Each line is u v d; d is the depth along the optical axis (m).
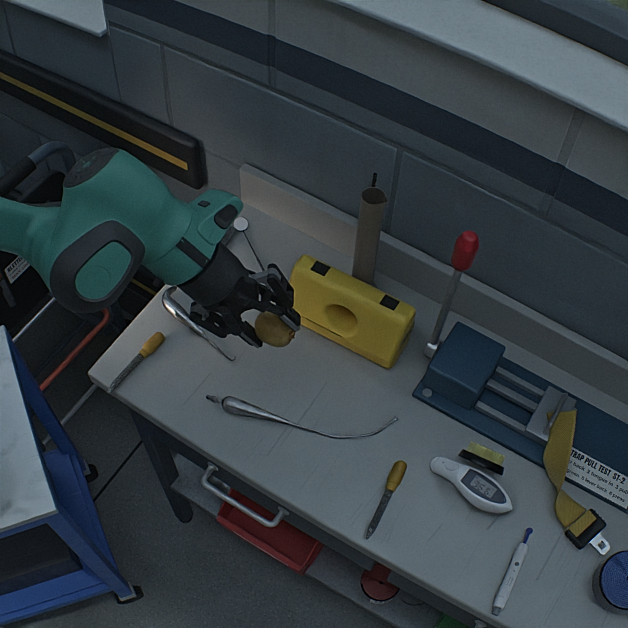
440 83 1.009
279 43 1.115
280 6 1.057
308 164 1.295
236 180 1.451
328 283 1.227
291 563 1.552
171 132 1.417
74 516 1.730
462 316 1.332
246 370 1.262
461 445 1.205
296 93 1.179
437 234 1.246
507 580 1.072
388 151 1.165
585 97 0.885
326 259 1.385
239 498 1.685
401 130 1.117
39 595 1.619
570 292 1.167
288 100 1.204
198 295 0.943
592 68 0.917
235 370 1.261
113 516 1.957
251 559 1.916
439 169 1.135
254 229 1.415
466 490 1.122
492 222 1.153
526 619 1.055
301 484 1.162
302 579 1.893
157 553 1.911
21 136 1.827
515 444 1.194
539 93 0.929
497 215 1.136
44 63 1.514
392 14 0.952
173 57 1.274
